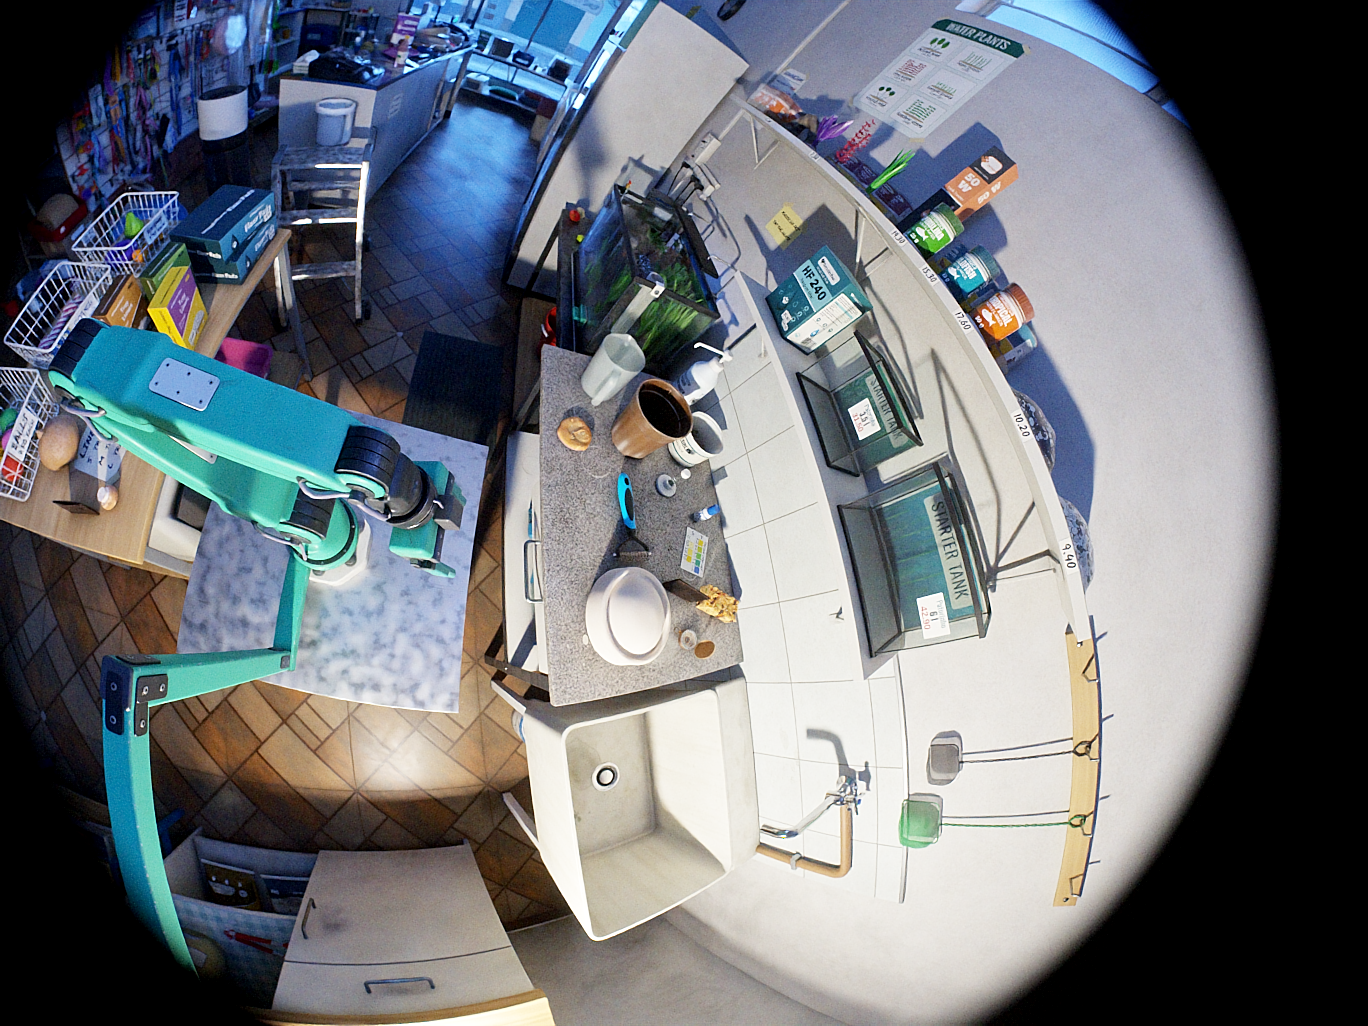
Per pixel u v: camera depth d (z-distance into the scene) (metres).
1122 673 0.164
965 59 0.304
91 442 0.259
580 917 0.406
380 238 1.742
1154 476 0.174
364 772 0.837
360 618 0.549
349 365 1.404
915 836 0.322
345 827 0.691
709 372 0.941
